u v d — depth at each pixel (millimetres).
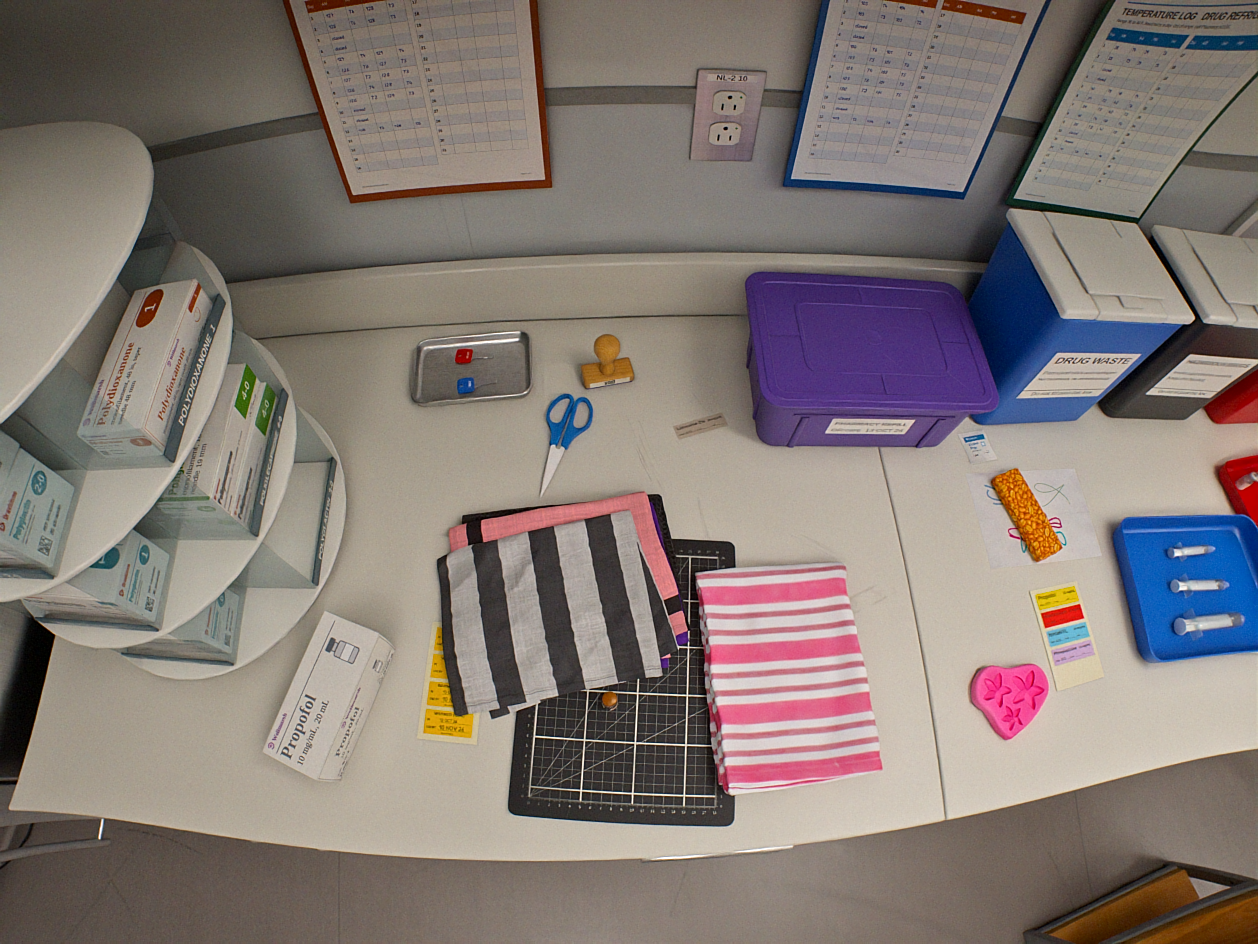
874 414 709
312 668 596
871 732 611
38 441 376
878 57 547
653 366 840
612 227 774
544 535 697
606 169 697
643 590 673
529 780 608
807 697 639
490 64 552
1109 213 698
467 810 595
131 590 472
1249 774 1361
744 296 847
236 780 594
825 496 757
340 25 496
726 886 1312
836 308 735
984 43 520
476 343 850
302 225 729
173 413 428
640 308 863
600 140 661
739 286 830
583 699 646
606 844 583
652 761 618
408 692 648
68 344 301
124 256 330
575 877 1322
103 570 459
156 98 540
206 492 488
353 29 502
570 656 645
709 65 584
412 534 730
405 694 647
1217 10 474
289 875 1288
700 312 874
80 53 485
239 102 566
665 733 631
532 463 774
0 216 355
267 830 572
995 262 698
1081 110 572
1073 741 615
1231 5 471
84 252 332
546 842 583
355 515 740
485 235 774
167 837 1301
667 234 788
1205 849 1281
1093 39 501
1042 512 731
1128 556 686
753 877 1320
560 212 749
